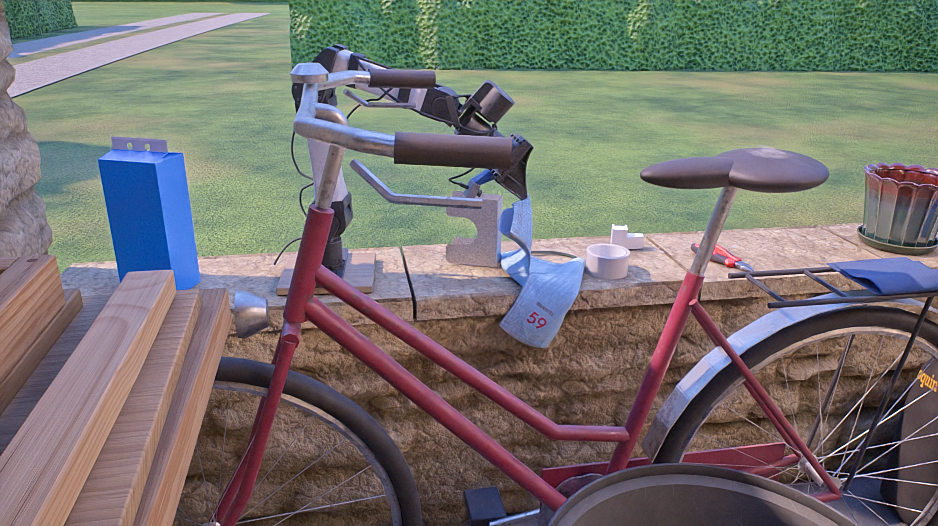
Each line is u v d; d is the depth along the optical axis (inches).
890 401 69.41
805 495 34.68
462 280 59.52
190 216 56.34
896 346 67.33
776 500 35.46
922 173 69.15
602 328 60.68
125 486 16.01
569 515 34.21
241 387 40.50
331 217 37.92
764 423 68.44
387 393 59.24
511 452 63.65
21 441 15.78
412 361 59.02
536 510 52.03
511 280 59.63
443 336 58.16
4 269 21.51
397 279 59.56
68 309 23.39
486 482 64.24
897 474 65.80
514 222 55.27
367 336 56.43
